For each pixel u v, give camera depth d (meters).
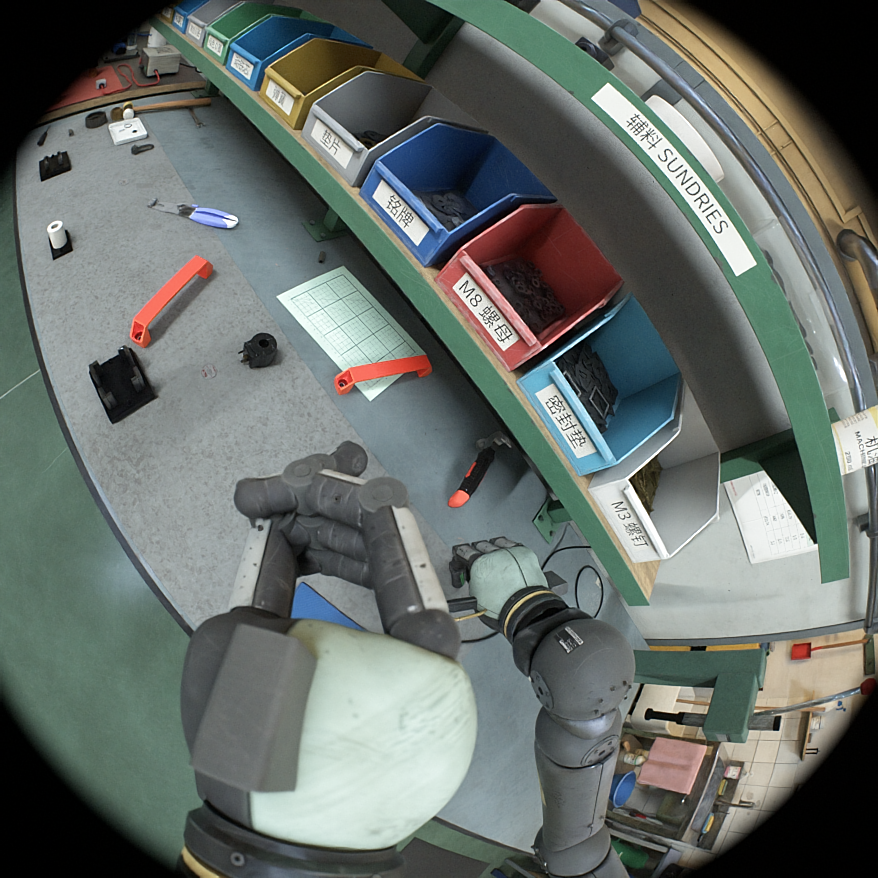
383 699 0.061
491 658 0.567
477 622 0.577
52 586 0.648
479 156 0.401
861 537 0.323
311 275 0.635
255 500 0.117
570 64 0.143
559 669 0.184
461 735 0.066
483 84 0.357
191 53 0.299
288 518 0.132
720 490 0.527
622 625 0.787
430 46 0.327
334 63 0.335
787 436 0.344
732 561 0.566
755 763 0.904
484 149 0.389
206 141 0.591
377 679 0.064
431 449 0.650
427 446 0.648
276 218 0.633
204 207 0.545
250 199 0.612
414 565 0.095
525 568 0.297
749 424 0.397
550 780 0.196
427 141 0.314
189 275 0.453
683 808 0.825
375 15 0.332
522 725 0.544
